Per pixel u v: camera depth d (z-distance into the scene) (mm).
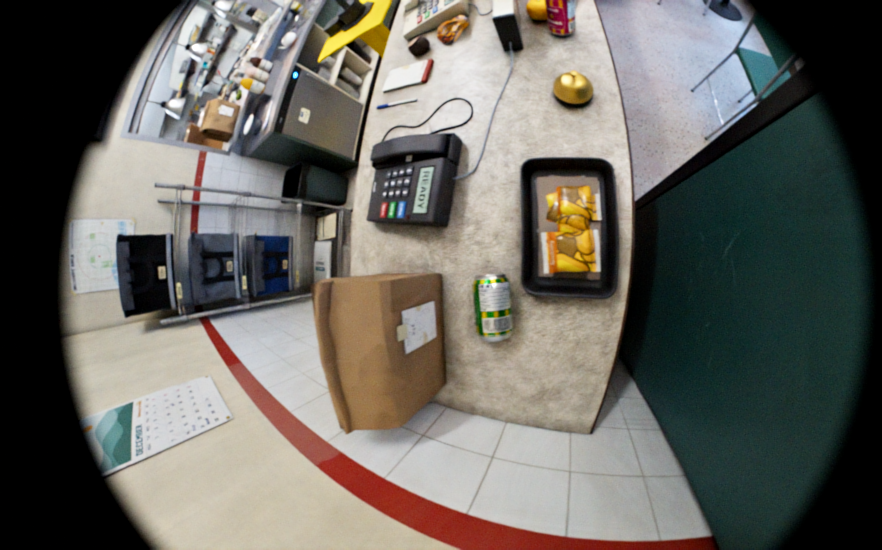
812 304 76
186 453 165
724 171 212
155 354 360
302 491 218
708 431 208
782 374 104
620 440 369
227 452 219
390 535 188
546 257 360
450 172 404
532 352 430
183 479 121
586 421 403
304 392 484
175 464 132
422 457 354
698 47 551
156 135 1412
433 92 424
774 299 133
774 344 126
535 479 304
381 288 313
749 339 172
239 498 154
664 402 379
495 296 376
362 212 538
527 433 433
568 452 363
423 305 401
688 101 739
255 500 166
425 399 417
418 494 269
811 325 75
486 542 190
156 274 483
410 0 328
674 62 687
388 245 518
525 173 370
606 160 306
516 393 452
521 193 369
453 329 484
